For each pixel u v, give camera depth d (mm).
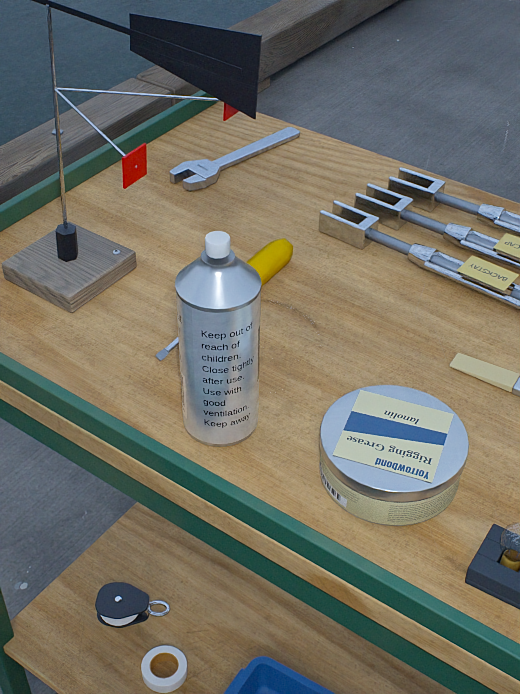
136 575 1450
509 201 1118
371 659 1346
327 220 1044
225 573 1456
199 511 780
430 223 1046
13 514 1815
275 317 946
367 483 722
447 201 1086
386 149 2915
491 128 3032
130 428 792
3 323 933
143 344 912
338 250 1036
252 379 776
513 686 652
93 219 1076
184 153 1193
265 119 1265
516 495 774
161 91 2775
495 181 2781
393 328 935
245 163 1176
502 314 955
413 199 1098
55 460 1923
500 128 3034
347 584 708
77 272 962
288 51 3225
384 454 743
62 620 1387
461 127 3034
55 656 1342
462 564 721
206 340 732
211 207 1098
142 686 1309
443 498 744
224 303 710
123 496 1854
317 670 1332
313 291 979
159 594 1425
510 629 678
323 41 3391
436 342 920
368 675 1327
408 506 730
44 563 1730
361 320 944
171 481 782
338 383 874
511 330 935
